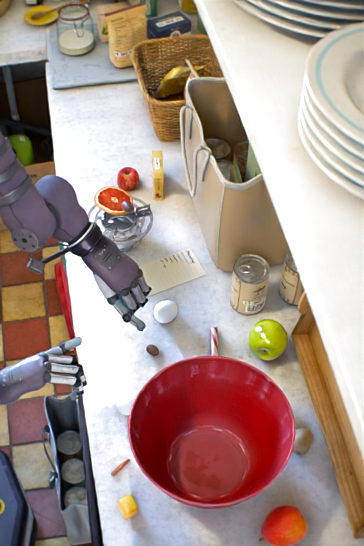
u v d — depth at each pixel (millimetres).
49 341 2471
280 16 782
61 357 1272
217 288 1625
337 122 587
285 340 1470
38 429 2266
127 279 1266
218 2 839
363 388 523
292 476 1353
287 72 753
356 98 632
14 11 2331
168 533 1286
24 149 2784
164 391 1350
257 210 1524
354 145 591
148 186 1818
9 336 2479
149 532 1287
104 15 2109
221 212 1517
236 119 1761
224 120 1746
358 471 1333
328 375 1455
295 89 735
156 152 1782
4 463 1922
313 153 642
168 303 1546
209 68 2013
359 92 638
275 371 1494
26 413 2300
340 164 615
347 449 1374
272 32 800
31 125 2794
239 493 1315
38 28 2261
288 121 703
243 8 793
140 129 1950
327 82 624
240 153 1725
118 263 1268
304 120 650
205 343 1536
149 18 2260
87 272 1651
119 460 1374
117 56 2051
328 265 593
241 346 1532
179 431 1397
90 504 1631
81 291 1618
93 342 1537
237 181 1577
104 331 1554
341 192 644
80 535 1993
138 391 1424
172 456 1373
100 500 1324
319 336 1495
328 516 1302
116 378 1484
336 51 654
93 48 2156
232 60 765
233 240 1569
